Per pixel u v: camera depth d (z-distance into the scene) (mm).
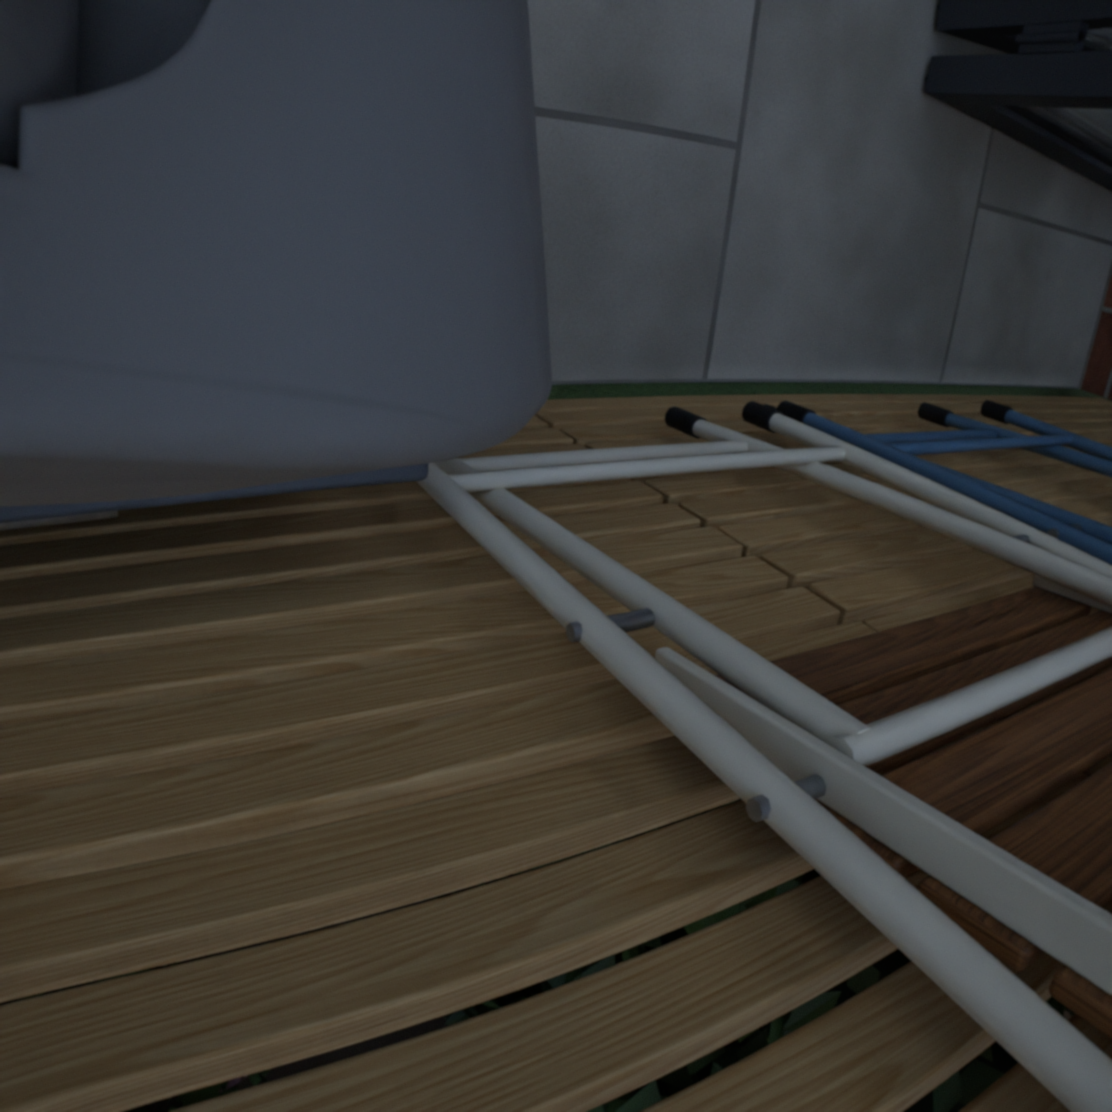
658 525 710
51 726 380
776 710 356
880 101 1182
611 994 286
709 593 603
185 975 268
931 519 634
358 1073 245
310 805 363
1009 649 466
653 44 977
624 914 323
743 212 1152
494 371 61
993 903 245
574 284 1075
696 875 346
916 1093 255
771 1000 288
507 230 66
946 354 1505
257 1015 258
